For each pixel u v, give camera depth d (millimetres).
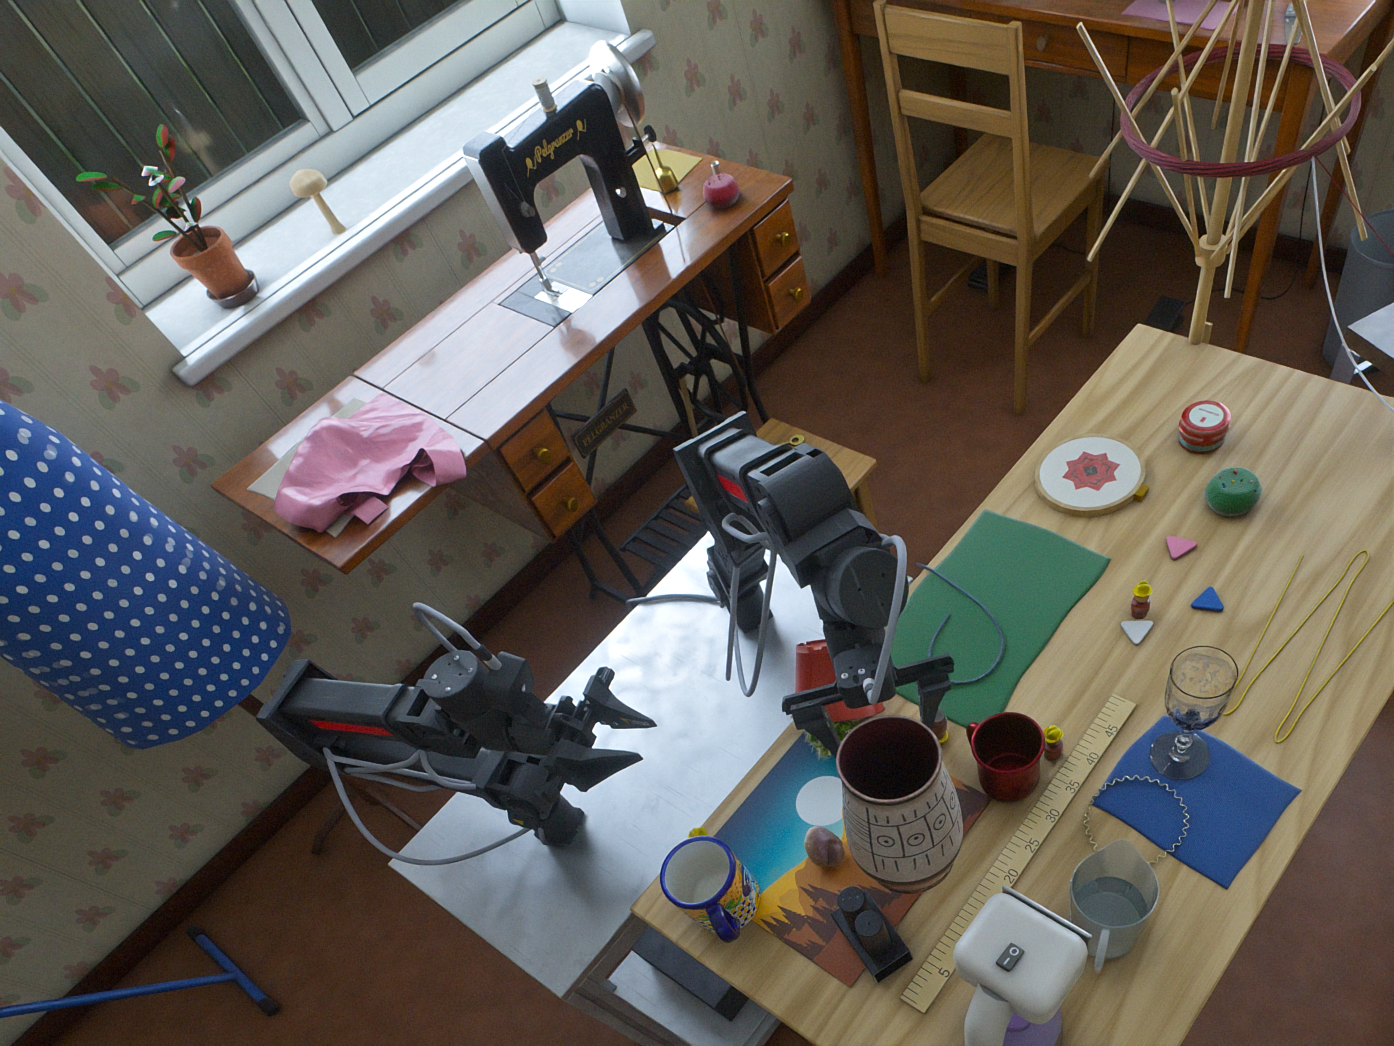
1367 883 1746
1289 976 1684
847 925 956
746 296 1907
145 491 1635
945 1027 926
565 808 1100
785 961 983
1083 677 1102
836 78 2432
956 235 2193
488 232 1898
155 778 1892
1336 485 1188
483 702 837
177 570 1421
